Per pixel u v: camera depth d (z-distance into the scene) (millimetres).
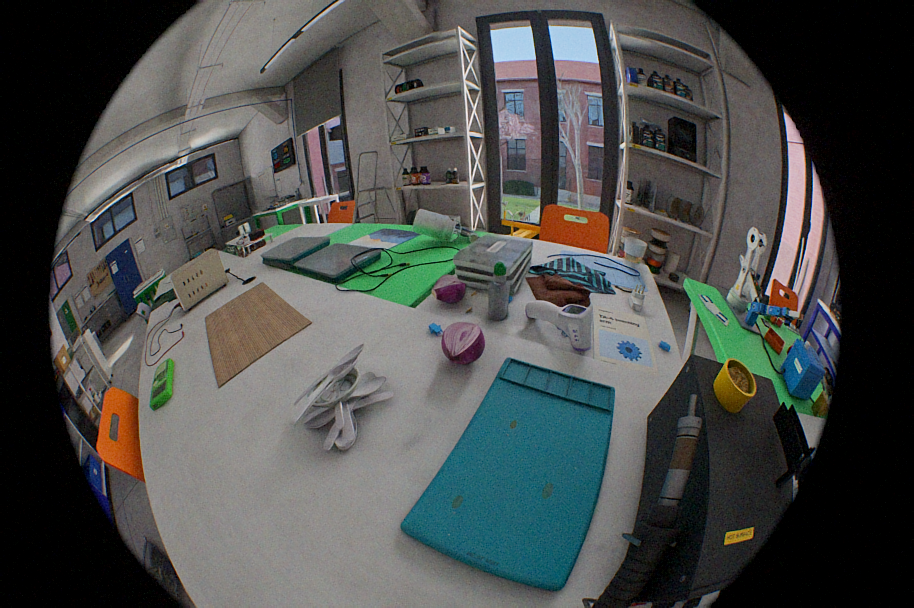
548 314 467
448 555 165
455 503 212
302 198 4185
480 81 1848
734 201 1035
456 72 1892
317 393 299
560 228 1274
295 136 3513
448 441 298
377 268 815
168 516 102
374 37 1845
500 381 351
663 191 1570
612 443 256
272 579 110
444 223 906
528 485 220
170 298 804
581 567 133
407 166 2896
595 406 288
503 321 534
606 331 469
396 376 399
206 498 171
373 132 2811
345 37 1889
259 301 653
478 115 2125
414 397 362
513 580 133
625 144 1307
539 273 704
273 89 2741
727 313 456
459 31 1281
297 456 271
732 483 61
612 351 419
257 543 147
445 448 290
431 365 416
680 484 93
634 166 1627
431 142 2559
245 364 420
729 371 130
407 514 207
